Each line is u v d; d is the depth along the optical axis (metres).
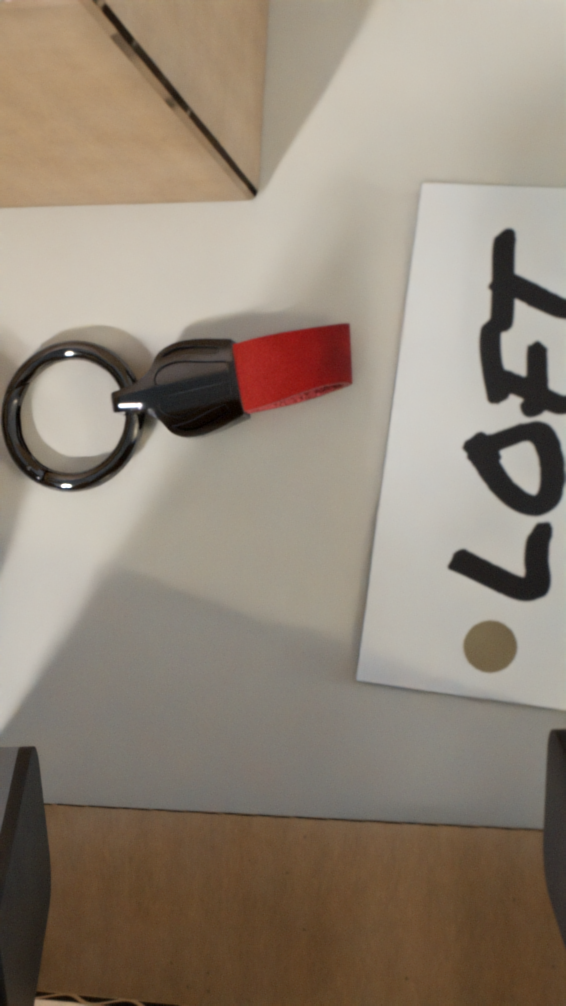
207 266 0.343
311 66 0.335
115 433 0.351
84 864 0.351
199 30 0.277
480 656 0.324
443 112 0.326
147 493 0.349
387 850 0.328
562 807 0.172
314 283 0.335
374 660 0.331
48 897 0.191
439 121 0.326
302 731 0.338
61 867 0.353
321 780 0.337
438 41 0.326
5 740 0.361
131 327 0.349
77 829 0.352
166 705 0.348
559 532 0.318
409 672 0.329
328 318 0.335
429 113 0.327
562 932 0.176
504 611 0.322
